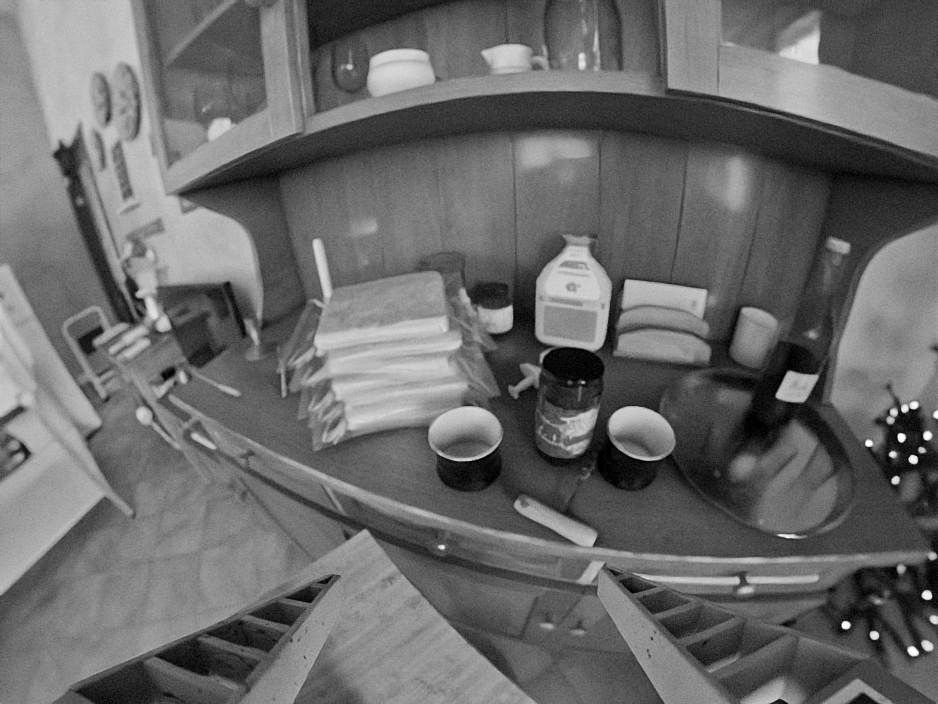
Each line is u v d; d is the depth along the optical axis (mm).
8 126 752
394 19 422
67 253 1443
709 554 233
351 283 797
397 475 364
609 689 590
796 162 340
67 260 1454
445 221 636
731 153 387
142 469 1303
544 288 540
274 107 288
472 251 654
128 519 1002
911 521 163
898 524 168
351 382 396
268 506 669
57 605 531
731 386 443
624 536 273
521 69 353
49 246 1282
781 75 137
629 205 506
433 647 217
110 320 1940
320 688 173
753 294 492
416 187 613
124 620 604
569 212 551
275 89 275
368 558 297
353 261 759
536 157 515
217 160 353
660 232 510
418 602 256
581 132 466
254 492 663
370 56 476
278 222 731
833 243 226
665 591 68
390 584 272
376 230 694
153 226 992
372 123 334
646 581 75
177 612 708
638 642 58
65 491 837
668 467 337
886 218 222
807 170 337
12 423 897
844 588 386
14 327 917
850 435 299
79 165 1203
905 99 92
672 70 174
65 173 1026
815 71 121
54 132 993
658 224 504
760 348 452
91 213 1519
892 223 213
